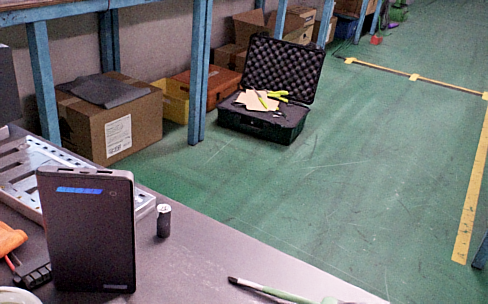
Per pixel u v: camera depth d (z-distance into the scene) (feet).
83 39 7.062
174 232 1.671
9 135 2.160
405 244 5.587
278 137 7.514
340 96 9.933
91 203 1.199
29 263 1.390
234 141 7.499
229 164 6.822
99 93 6.340
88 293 1.377
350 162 7.303
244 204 5.955
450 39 16.395
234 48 10.071
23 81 6.376
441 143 8.341
